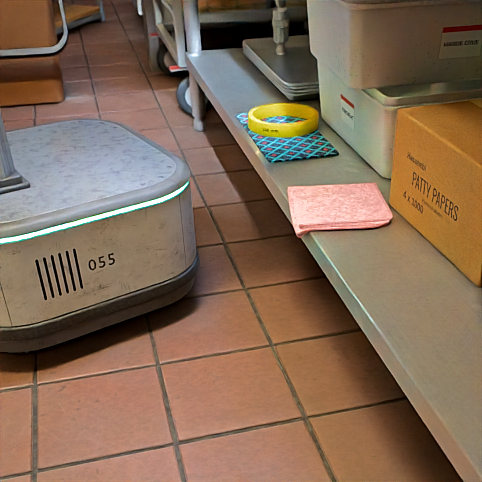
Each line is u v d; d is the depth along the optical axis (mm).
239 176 1862
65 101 2397
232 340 1252
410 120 1063
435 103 1196
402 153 1107
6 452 1027
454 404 769
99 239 1126
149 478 983
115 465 1004
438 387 793
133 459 1013
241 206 1710
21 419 1085
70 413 1096
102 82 2580
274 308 1338
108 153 1277
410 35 1170
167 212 1180
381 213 1141
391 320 904
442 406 767
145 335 1267
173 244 1219
